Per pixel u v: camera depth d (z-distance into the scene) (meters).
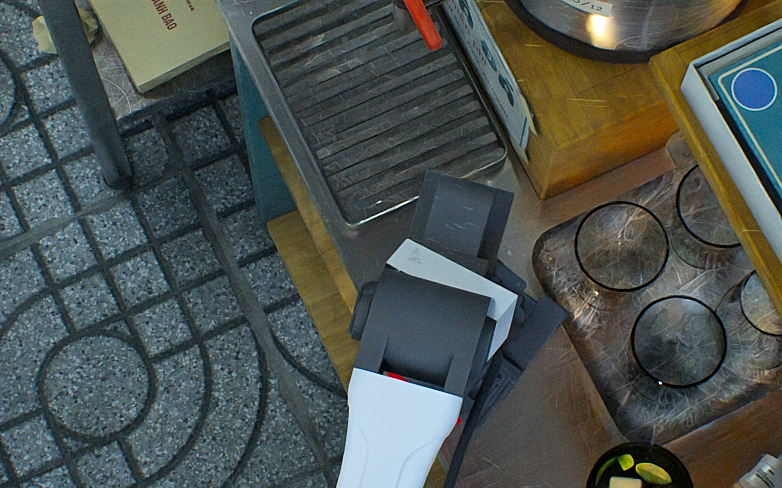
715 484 1.742
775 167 1.302
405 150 1.811
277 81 1.824
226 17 1.843
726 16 1.671
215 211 2.630
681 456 1.747
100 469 2.543
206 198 2.634
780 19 1.321
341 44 1.815
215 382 2.573
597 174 1.802
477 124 1.797
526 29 1.699
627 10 1.589
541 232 1.796
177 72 2.451
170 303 2.598
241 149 2.651
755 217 1.328
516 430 1.751
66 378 2.571
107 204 2.630
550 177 1.742
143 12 2.455
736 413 1.757
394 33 1.839
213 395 2.569
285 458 2.550
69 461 2.545
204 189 2.637
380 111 1.799
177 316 2.594
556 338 1.772
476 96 1.815
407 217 1.797
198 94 2.670
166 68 2.438
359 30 1.839
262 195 2.439
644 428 1.747
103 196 2.632
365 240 1.791
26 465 2.543
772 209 1.290
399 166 1.807
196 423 2.559
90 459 2.546
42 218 2.624
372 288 1.294
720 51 1.316
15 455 2.546
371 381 1.269
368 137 1.793
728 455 1.748
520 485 1.739
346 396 2.571
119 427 2.557
